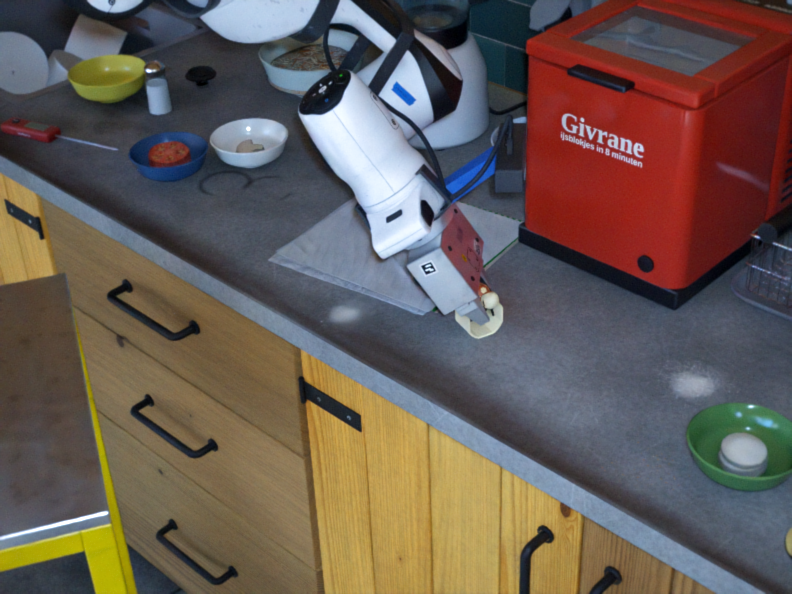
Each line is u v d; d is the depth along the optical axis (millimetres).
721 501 1204
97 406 2111
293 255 1599
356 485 1601
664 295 1450
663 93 1328
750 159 1445
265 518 1834
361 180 1321
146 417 1901
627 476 1239
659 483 1229
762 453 1216
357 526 1647
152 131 1926
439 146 1821
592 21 1472
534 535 1369
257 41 1253
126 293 1837
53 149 1887
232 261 1601
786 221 1236
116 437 2111
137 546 2268
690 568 1168
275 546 1851
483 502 1412
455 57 1773
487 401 1345
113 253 1810
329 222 1665
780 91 1436
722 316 1461
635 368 1384
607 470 1247
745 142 1418
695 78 1328
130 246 1705
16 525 1177
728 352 1402
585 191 1469
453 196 1337
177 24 2329
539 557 1381
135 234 1679
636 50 1569
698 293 1503
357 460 1572
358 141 1294
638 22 1548
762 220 1537
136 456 2084
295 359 1577
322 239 1629
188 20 2304
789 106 1473
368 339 1448
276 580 1901
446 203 1355
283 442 1690
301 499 1726
